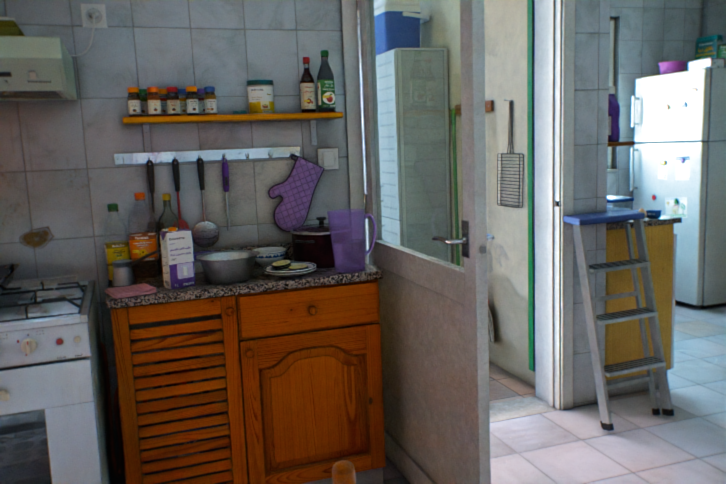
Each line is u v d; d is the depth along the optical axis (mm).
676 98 5031
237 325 2348
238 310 2347
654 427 3104
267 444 2447
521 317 3708
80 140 2492
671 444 2933
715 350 4138
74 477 2011
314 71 2738
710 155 4883
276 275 2432
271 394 2420
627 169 5592
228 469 2574
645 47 5498
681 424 3126
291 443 2467
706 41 5401
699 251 4962
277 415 2437
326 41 2739
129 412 2266
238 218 2712
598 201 3258
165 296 2237
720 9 5472
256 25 2643
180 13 2549
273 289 2352
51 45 1945
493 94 3786
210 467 2387
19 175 2443
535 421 3211
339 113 2626
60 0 2417
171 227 2301
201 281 2414
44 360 1957
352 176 2830
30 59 1936
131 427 2275
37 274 2503
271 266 2513
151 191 2572
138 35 2511
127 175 2559
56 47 1949
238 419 2390
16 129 2422
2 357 1921
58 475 1996
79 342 1981
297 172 2731
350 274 2437
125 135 2539
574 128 3164
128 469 2289
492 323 3955
